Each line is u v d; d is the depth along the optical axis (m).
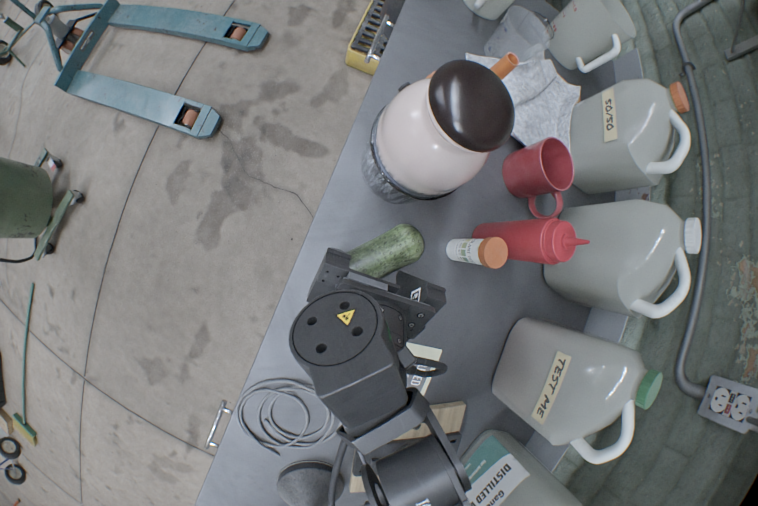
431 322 0.401
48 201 1.068
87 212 1.286
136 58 1.307
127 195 1.288
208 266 1.280
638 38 0.321
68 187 1.289
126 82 1.220
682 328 0.182
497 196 0.405
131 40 1.310
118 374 1.265
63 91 1.304
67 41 1.141
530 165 0.332
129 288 1.277
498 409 0.396
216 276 1.279
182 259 1.281
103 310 1.274
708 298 0.141
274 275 1.279
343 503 0.392
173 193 1.288
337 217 0.404
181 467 1.252
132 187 1.290
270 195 1.288
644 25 0.285
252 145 1.293
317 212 0.404
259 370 0.399
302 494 0.341
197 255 1.281
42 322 1.270
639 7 0.283
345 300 0.177
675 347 0.185
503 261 0.295
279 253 1.282
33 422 1.249
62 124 1.299
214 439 1.258
